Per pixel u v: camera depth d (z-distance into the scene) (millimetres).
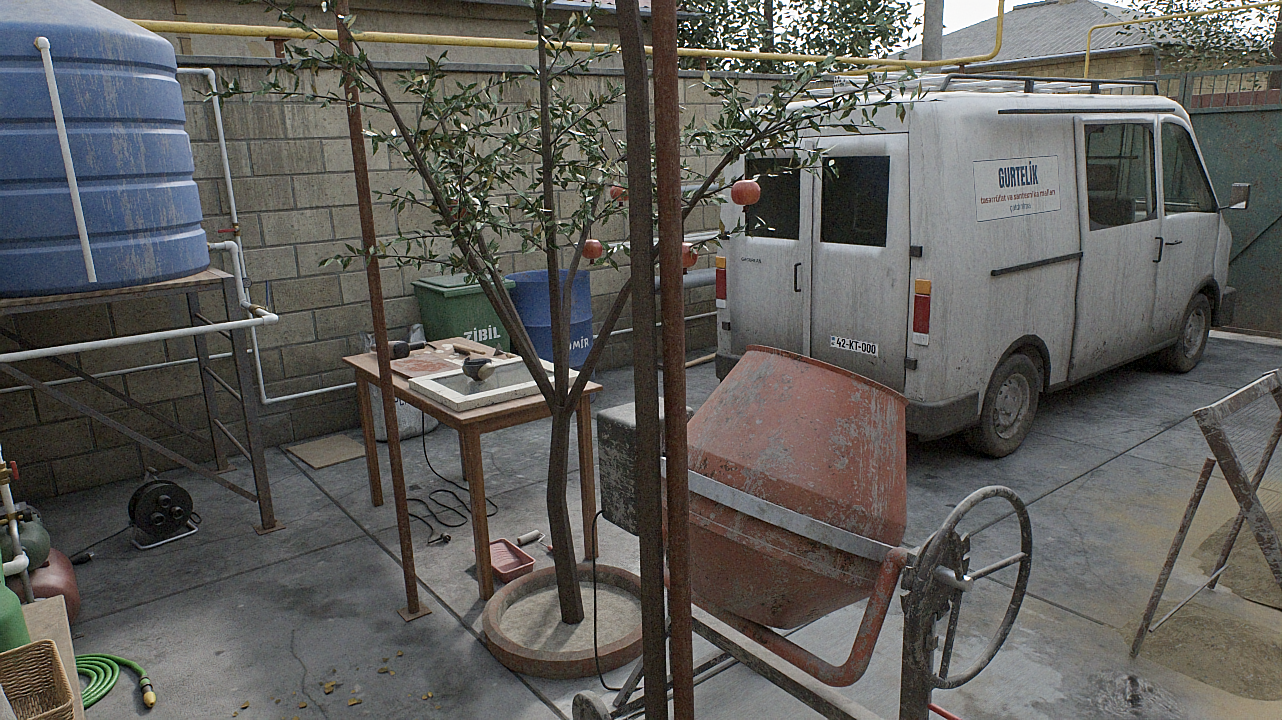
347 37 2611
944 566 1724
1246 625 2735
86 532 3950
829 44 10091
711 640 2347
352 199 5062
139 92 3368
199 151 4517
